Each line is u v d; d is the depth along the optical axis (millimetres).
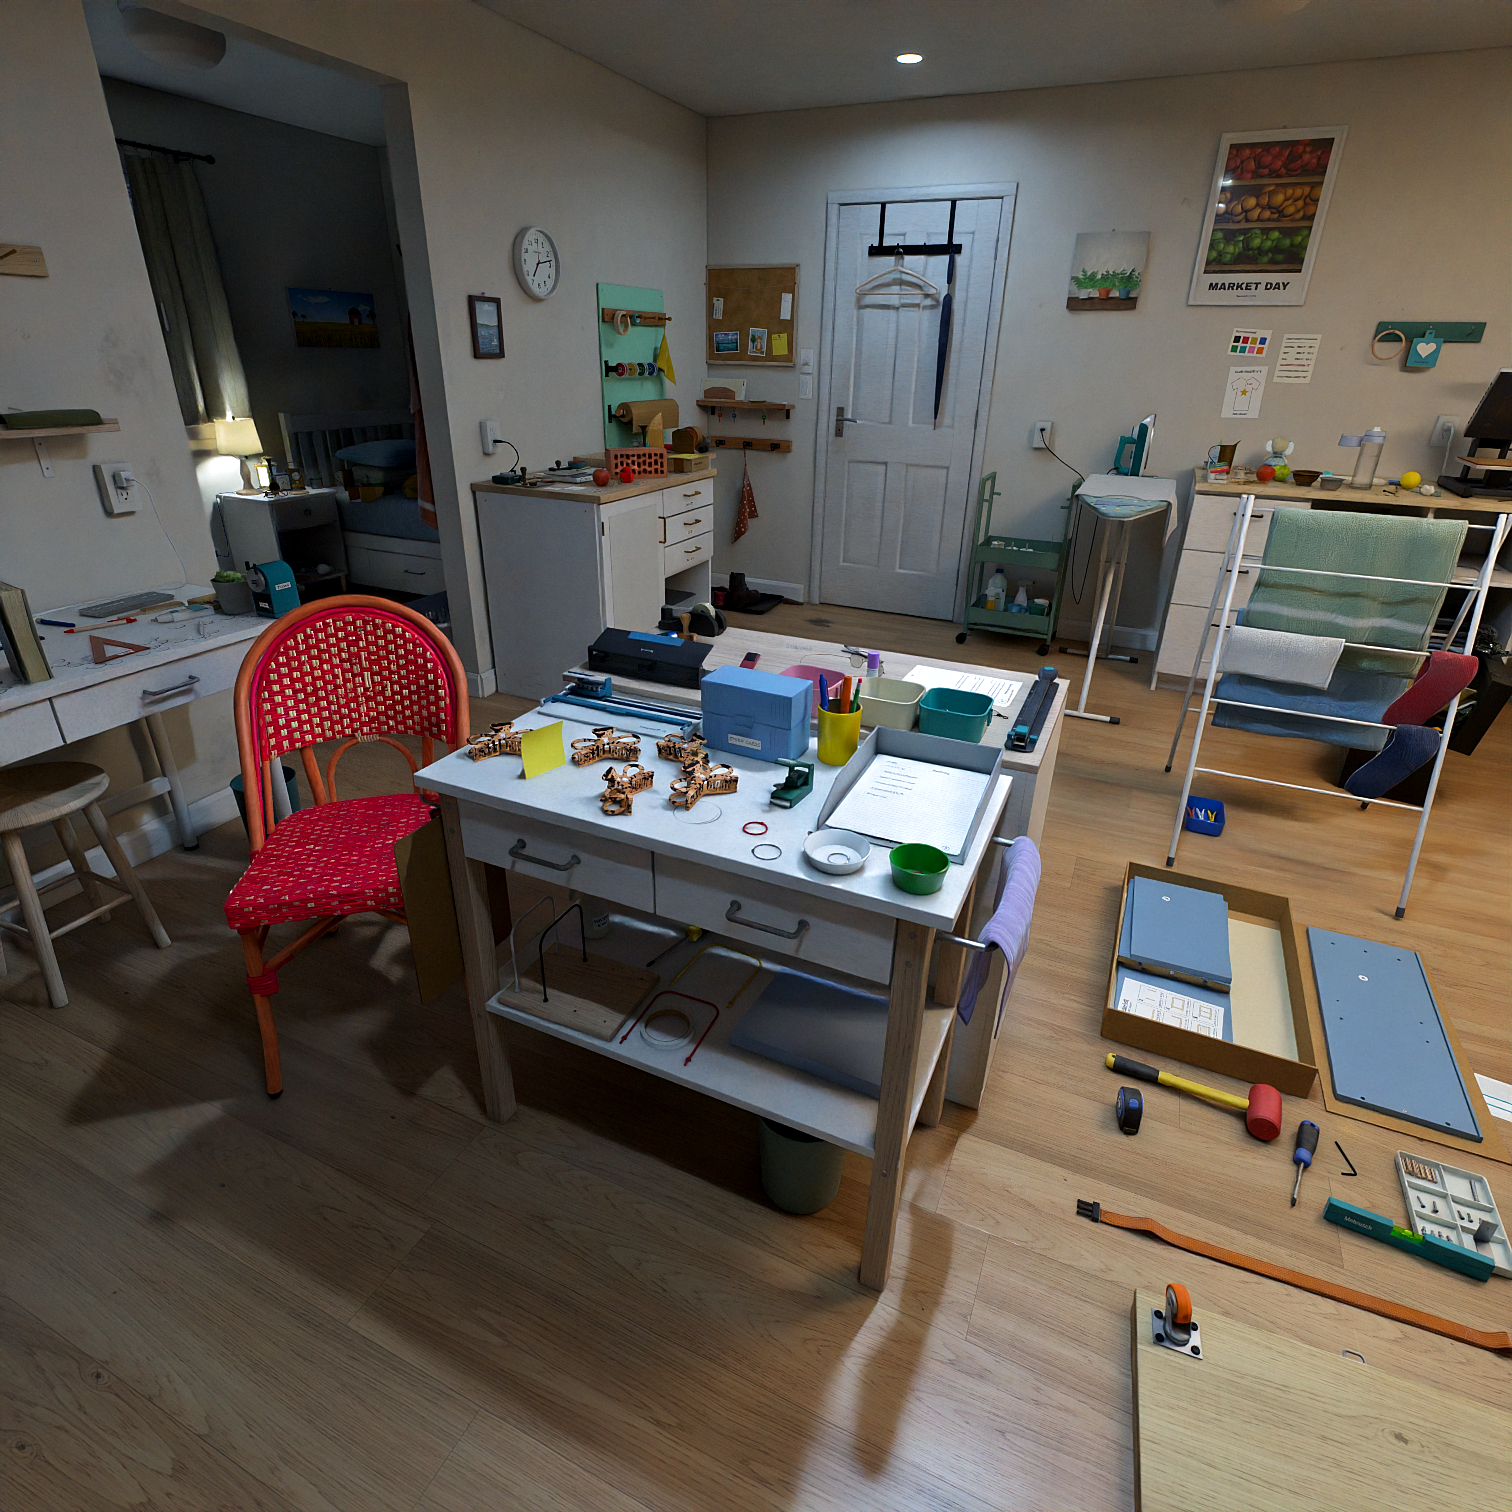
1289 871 2508
